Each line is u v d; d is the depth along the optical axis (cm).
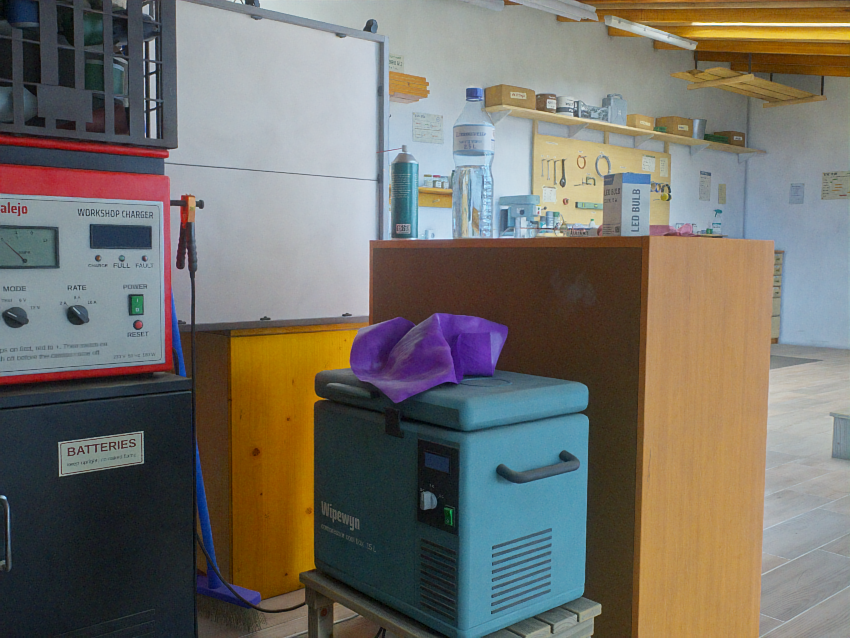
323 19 564.9
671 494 154.3
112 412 150.9
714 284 159.4
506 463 132.4
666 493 153.3
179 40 196.5
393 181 200.6
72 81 146.5
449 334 151.2
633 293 148.0
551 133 719.9
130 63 149.9
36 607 144.4
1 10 148.7
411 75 565.5
